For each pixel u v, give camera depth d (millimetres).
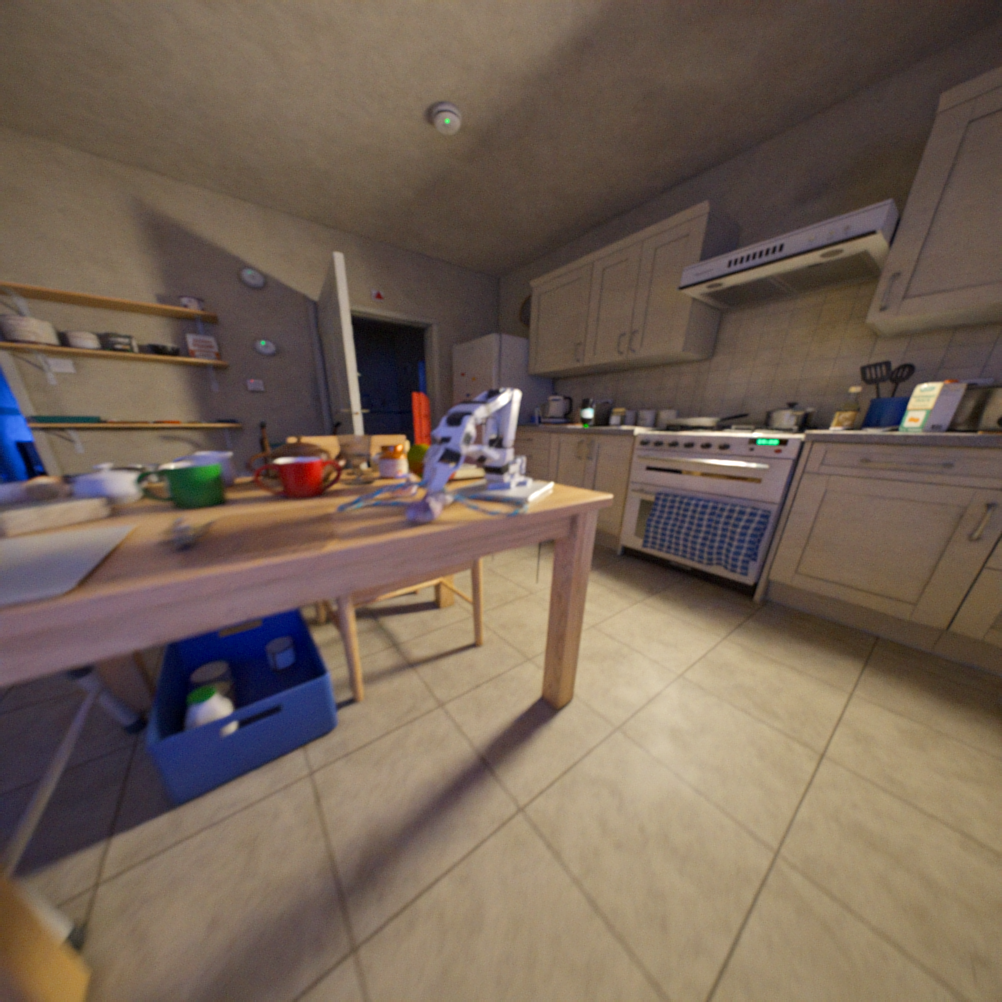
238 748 684
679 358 1877
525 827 620
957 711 877
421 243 2446
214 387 2125
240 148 1603
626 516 1778
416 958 468
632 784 695
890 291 1143
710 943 483
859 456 1101
